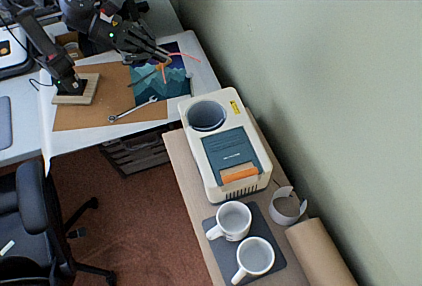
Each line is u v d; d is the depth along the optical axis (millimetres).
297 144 810
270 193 860
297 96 711
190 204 860
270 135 1002
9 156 1188
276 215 773
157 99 1117
